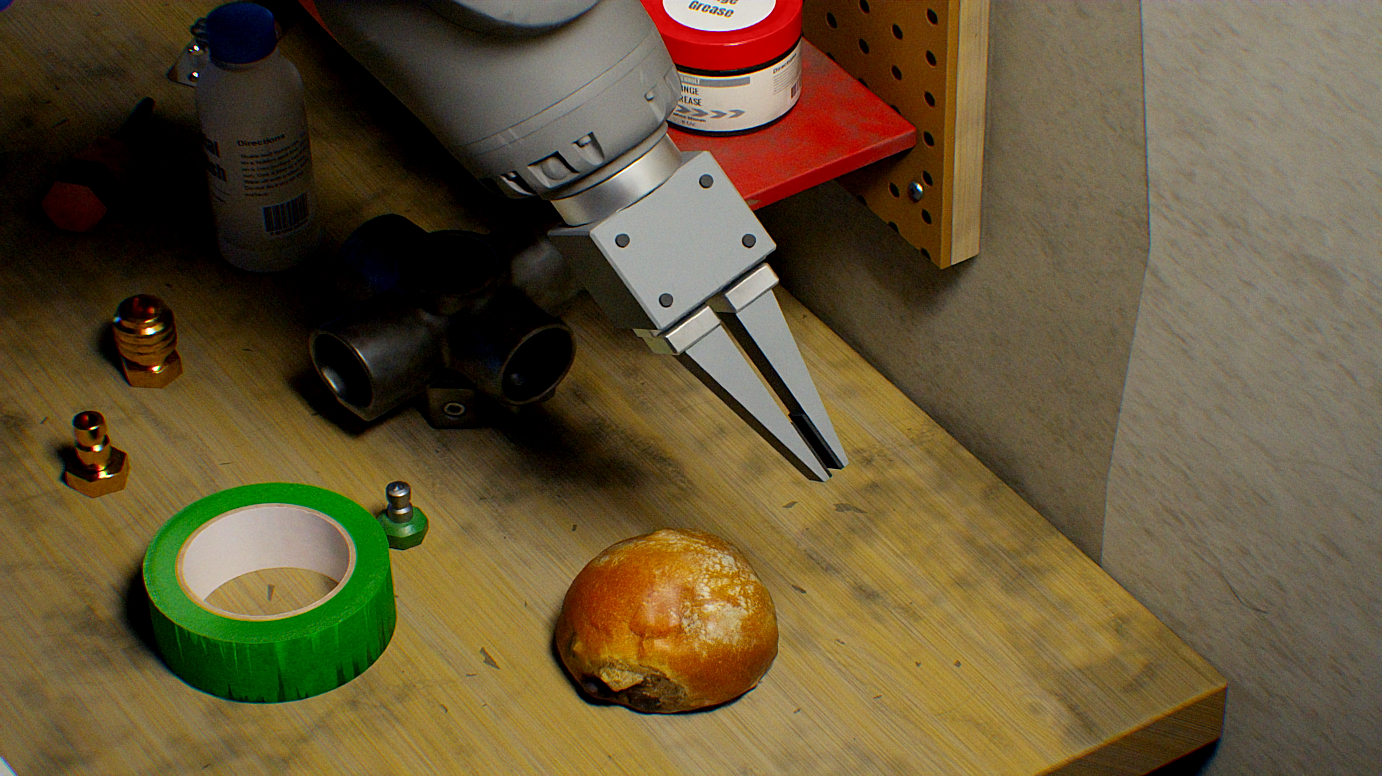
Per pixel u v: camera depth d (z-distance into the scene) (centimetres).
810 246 197.6
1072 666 180.3
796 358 167.8
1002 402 187.2
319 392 196.1
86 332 200.1
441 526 188.4
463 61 157.3
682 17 174.3
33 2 222.4
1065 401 181.8
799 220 197.4
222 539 183.8
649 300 163.2
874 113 178.0
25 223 207.0
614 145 159.9
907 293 190.7
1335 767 175.1
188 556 181.7
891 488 189.8
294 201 200.2
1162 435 175.3
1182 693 178.8
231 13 194.4
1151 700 178.5
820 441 168.6
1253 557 173.1
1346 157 153.1
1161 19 160.2
